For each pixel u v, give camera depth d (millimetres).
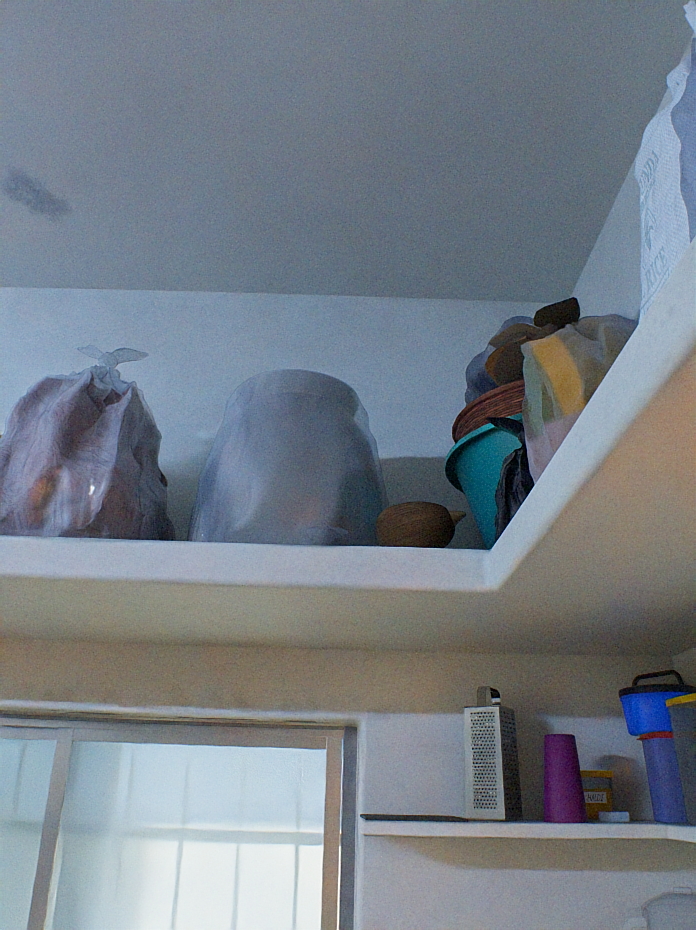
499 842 1311
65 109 1315
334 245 1642
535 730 1393
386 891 1274
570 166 1414
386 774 1355
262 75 1246
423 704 1410
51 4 1130
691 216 600
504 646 1383
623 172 1422
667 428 551
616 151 1376
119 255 1687
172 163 1431
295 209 1541
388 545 1114
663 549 822
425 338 1762
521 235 1596
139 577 1014
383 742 1379
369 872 1286
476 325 1781
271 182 1473
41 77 1253
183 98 1292
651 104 1276
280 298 1802
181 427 1648
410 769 1360
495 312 1798
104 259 1700
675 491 664
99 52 1208
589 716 1406
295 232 1606
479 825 1172
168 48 1201
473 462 1297
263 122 1337
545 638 1305
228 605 1122
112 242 1646
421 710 1405
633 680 1390
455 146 1378
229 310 1784
